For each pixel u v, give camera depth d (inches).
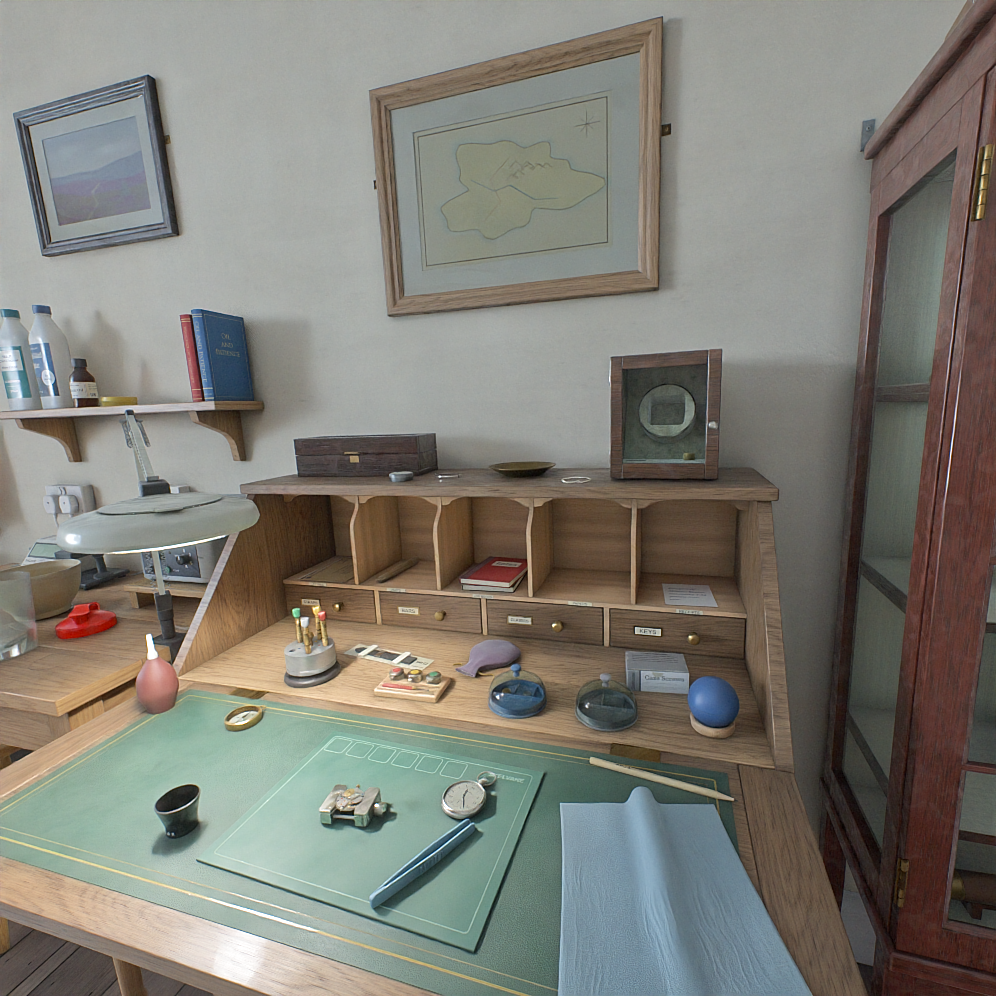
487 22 38.75
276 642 39.01
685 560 40.66
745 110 35.13
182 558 44.39
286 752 26.23
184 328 45.52
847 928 42.93
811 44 33.47
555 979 15.45
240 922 17.59
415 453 40.69
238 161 46.87
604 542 42.30
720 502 39.09
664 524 40.61
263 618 41.46
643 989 15.00
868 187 33.97
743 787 22.67
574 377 41.75
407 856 19.73
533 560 37.27
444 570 39.90
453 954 16.26
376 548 43.91
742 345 37.80
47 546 56.06
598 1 36.44
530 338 42.19
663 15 35.49
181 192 49.21
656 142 36.27
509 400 43.68
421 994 15.23
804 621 40.13
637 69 36.21
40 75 51.36
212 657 36.90
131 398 51.56
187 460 55.22
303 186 45.49
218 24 44.97
